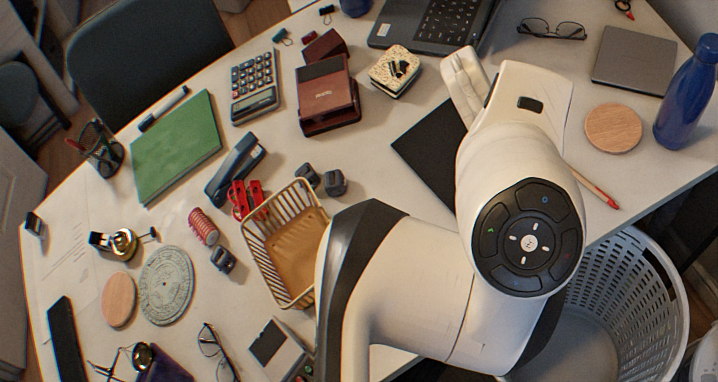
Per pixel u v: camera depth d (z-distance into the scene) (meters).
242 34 1.587
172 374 0.568
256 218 0.746
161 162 0.710
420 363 1.334
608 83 1.032
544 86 0.454
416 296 0.356
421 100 0.929
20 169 0.899
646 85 1.050
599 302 1.502
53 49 1.042
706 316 1.722
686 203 1.530
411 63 0.902
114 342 0.589
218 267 0.692
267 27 1.629
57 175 1.126
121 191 0.674
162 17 0.698
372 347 0.763
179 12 0.725
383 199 0.848
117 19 0.605
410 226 0.373
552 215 0.342
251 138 0.757
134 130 0.717
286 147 0.822
